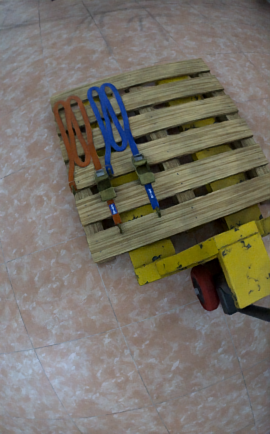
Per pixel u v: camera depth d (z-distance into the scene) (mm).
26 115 1217
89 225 986
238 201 980
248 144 1057
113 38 1347
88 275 1039
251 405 883
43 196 1114
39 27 1439
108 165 1012
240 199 982
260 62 1305
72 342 977
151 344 975
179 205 979
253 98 1228
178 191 990
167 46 1320
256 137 1171
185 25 1385
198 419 879
